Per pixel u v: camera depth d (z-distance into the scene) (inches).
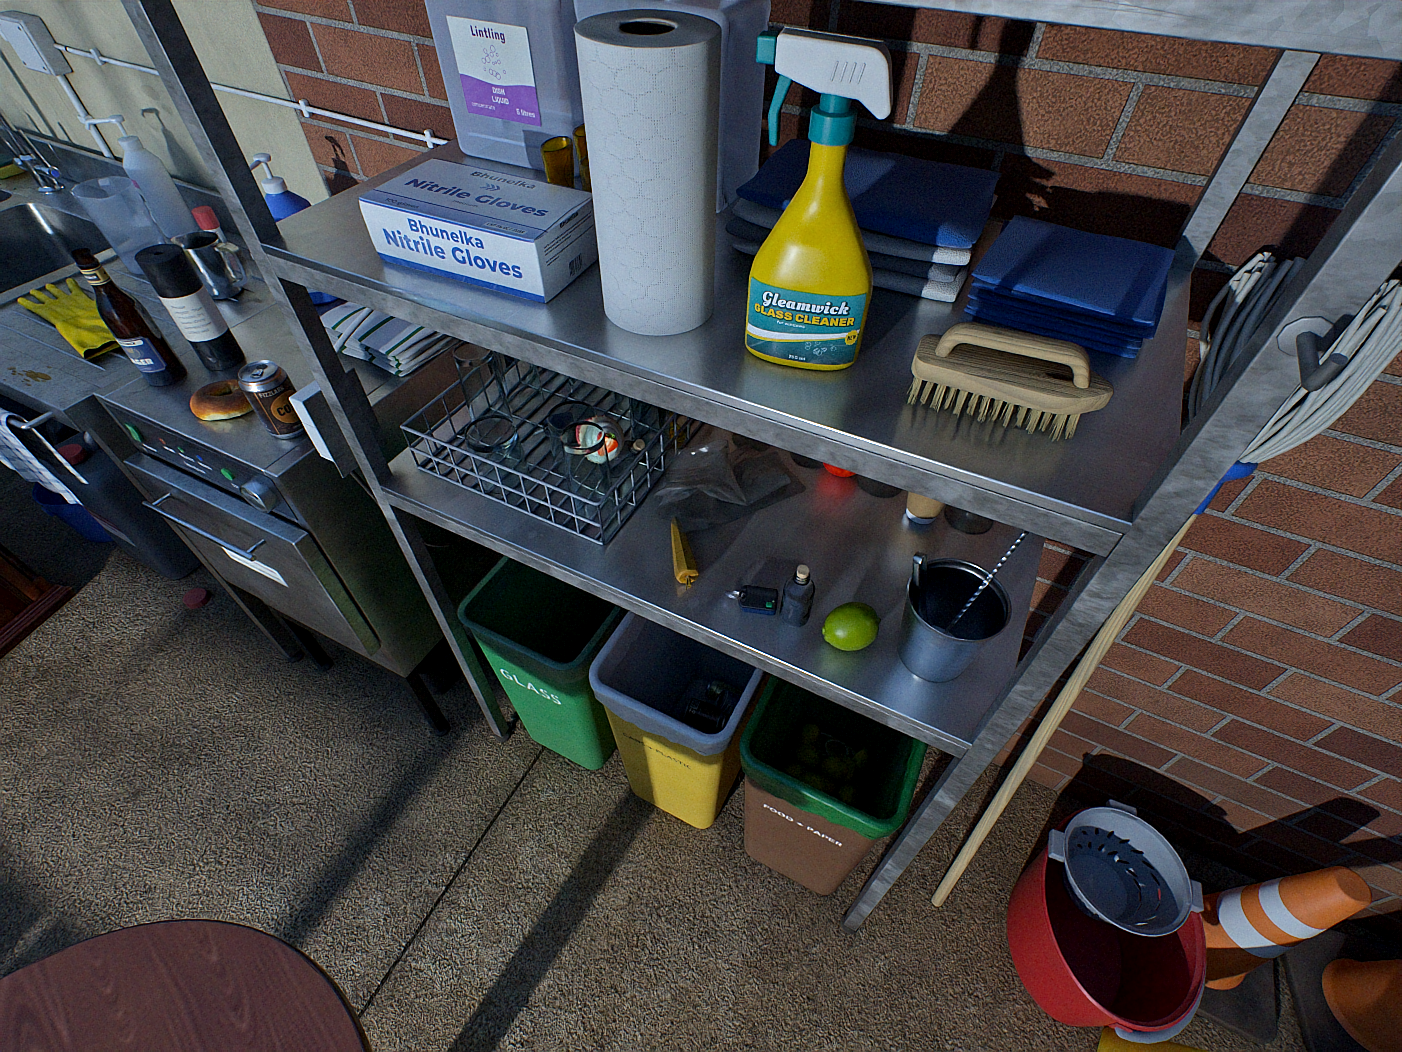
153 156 58.91
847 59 17.81
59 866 60.25
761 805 49.94
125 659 73.82
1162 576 44.23
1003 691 28.25
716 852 61.52
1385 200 12.73
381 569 52.06
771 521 39.62
